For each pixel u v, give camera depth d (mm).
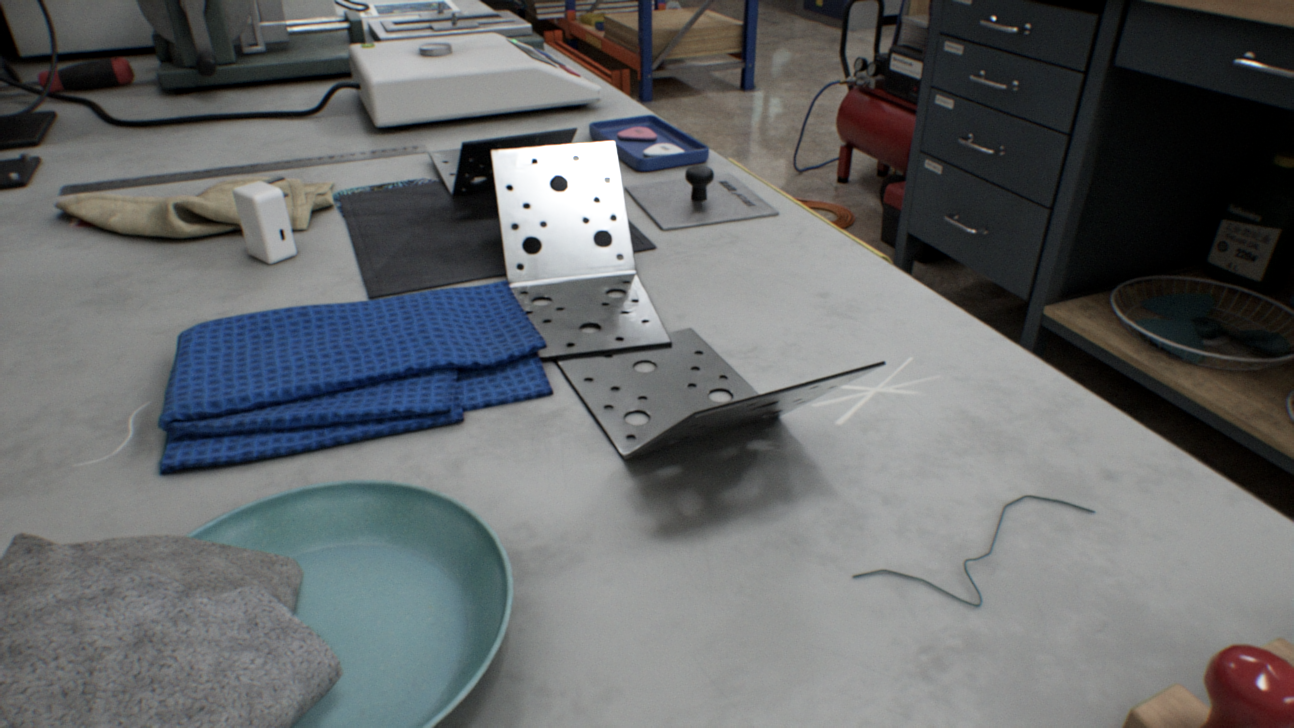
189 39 1019
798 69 4560
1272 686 245
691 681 314
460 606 339
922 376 490
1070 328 1799
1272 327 1765
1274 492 1619
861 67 2830
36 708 241
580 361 503
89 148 866
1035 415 456
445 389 465
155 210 655
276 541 363
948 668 318
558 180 768
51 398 477
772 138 3529
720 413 346
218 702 257
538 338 497
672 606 345
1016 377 488
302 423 437
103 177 791
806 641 330
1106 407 462
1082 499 398
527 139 658
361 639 326
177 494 407
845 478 413
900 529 382
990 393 474
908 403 467
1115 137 1746
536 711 304
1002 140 1858
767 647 327
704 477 414
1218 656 259
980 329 535
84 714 243
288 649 285
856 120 2876
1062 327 1825
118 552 318
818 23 5665
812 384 349
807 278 599
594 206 613
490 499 402
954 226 2054
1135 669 317
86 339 534
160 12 1021
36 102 972
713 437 442
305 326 503
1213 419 1546
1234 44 1367
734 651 326
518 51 967
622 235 610
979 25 1851
